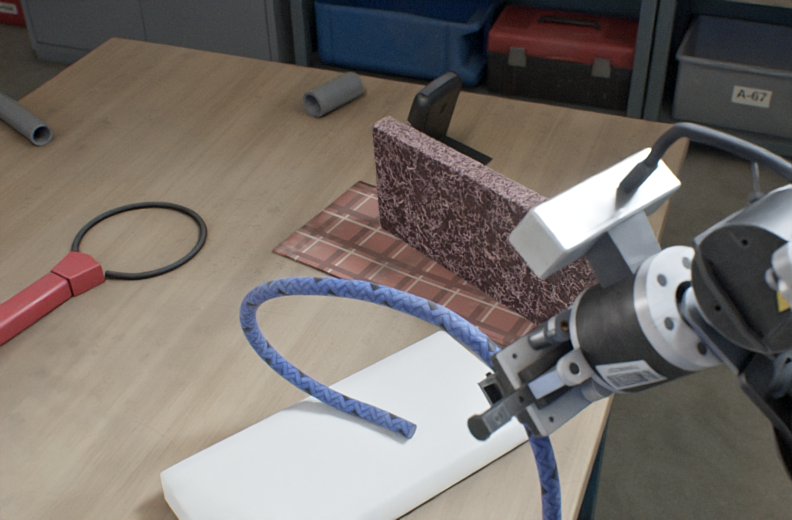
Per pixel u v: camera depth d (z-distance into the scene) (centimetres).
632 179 44.8
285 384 79.8
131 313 87.3
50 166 107.8
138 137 112.7
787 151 248.2
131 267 92.8
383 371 76.7
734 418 188.7
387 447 70.4
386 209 94.4
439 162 84.4
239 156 108.9
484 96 119.6
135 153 109.8
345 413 73.1
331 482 67.9
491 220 82.5
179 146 110.9
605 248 44.8
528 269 81.9
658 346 42.8
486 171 82.6
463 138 111.4
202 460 69.6
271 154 109.2
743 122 252.0
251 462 69.4
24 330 85.6
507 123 114.1
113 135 113.1
